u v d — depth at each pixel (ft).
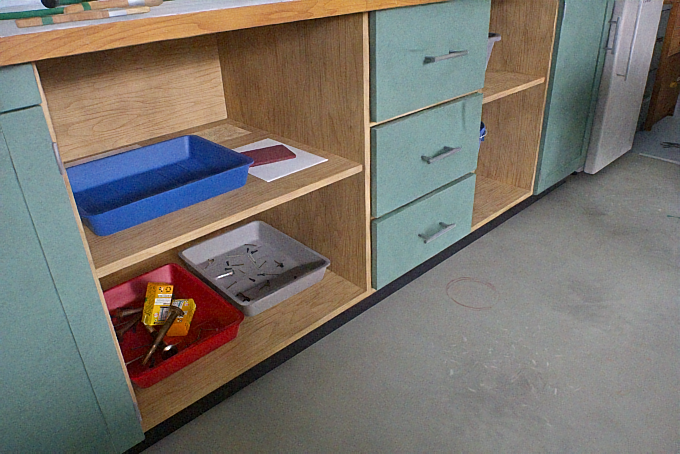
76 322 2.817
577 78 6.353
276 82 4.662
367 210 4.377
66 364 2.880
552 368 4.322
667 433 3.679
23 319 2.633
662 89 9.381
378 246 4.534
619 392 4.051
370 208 4.428
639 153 8.629
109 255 3.037
